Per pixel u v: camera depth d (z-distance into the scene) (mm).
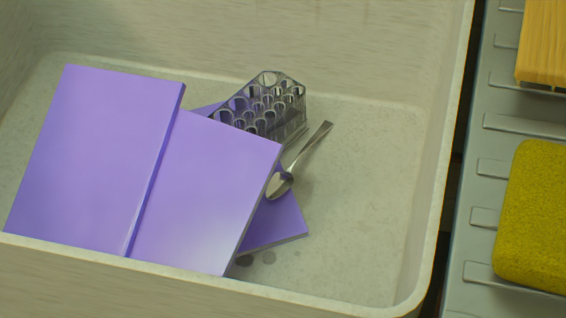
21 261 584
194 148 889
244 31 1005
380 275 882
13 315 698
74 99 952
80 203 904
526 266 499
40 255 565
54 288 615
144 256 867
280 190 944
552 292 517
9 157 1011
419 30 934
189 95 1060
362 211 935
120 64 1101
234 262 901
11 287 638
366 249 903
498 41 657
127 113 921
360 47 976
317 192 954
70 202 909
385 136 1001
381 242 908
